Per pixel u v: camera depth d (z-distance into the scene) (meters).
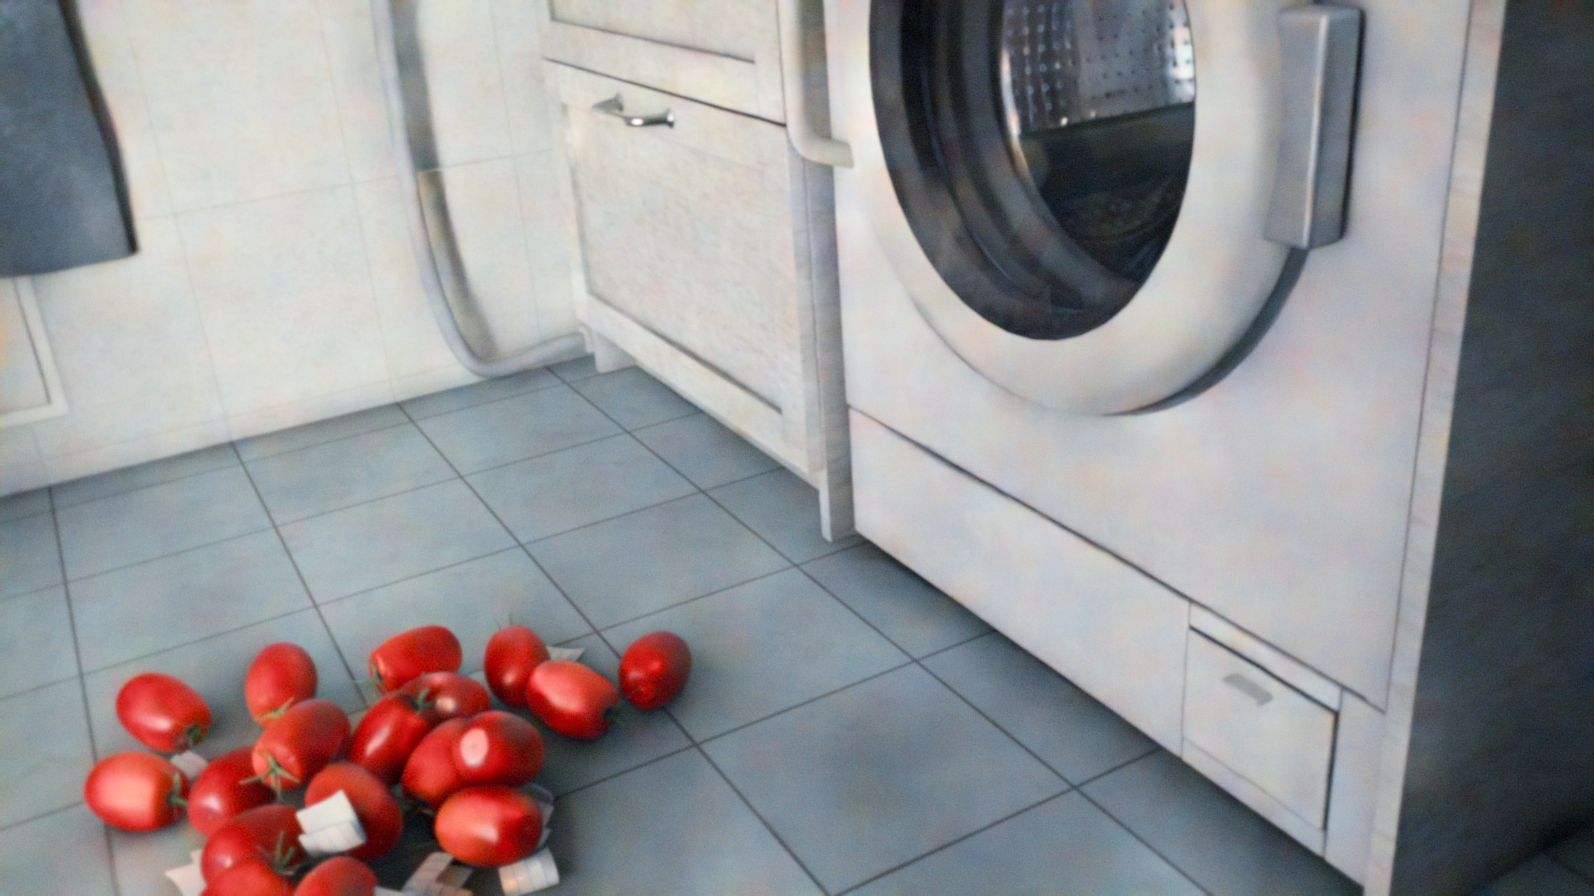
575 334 1.836
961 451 1.124
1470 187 0.649
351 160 1.651
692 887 0.914
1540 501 0.756
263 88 1.578
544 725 1.095
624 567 1.325
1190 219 0.769
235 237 1.614
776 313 1.280
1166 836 0.929
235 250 1.619
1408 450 0.737
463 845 0.914
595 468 1.540
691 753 1.048
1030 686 1.100
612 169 1.570
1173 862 0.906
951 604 1.223
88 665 1.225
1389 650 0.783
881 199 1.046
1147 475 0.928
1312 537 0.812
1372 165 0.711
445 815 0.929
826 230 1.228
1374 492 0.764
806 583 1.274
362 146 1.652
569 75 1.592
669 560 1.332
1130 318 0.837
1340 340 0.758
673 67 1.341
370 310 1.719
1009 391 0.972
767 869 0.925
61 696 1.181
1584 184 0.683
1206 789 0.971
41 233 1.492
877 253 1.160
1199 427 0.873
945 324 1.009
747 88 1.218
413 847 0.970
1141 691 0.998
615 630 1.220
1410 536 0.731
